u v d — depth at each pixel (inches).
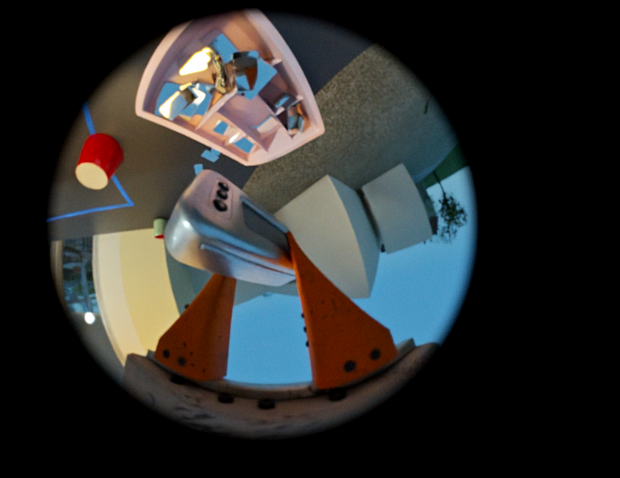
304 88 3.30
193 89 3.16
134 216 15.52
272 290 160.82
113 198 9.32
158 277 23.40
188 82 2.88
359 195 156.24
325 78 5.01
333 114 33.40
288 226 125.98
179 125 4.68
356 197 128.28
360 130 41.25
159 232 19.00
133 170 8.35
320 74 4.69
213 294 2.22
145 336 14.11
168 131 7.08
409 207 79.48
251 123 7.06
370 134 43.25
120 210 12.10
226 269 2.40
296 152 55.56
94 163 2.90
